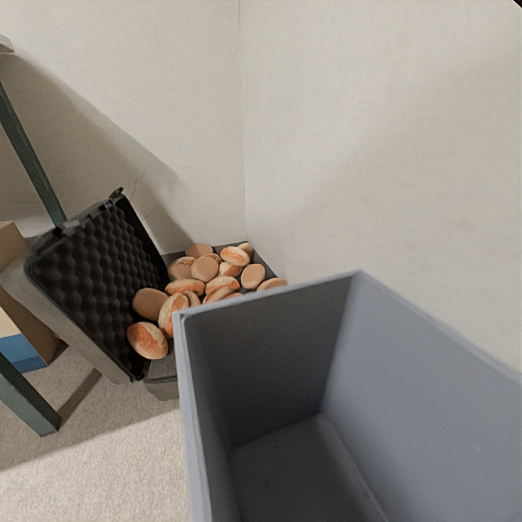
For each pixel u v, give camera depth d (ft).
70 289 1.406
